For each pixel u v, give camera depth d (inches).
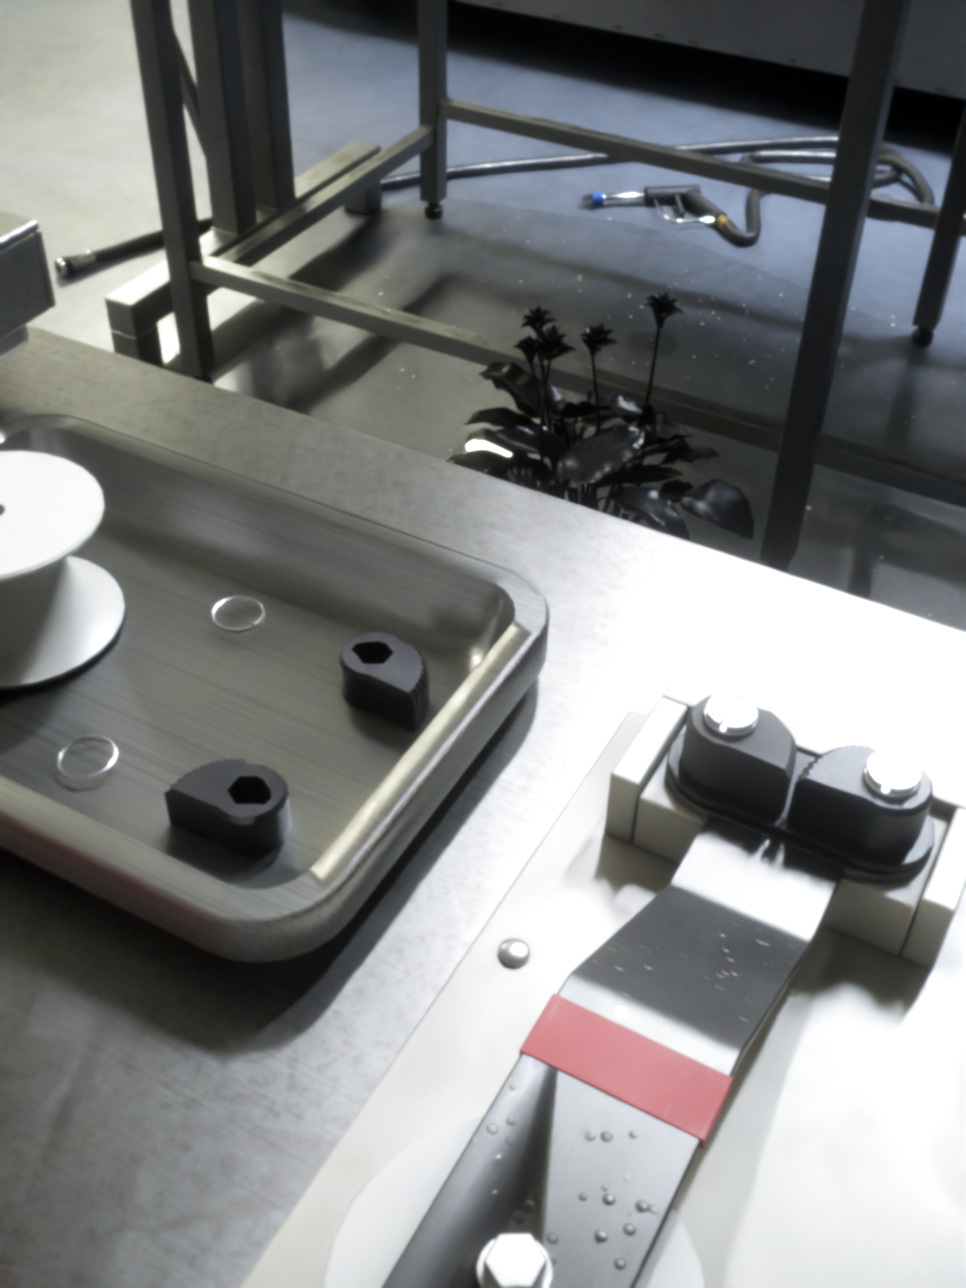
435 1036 14.40
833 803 14.76
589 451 63.19
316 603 19.78
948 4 110.88
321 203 93.62
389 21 143.36
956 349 94.63
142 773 17.31
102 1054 14.45
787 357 93.50
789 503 71.58
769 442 70.27
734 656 19.21
